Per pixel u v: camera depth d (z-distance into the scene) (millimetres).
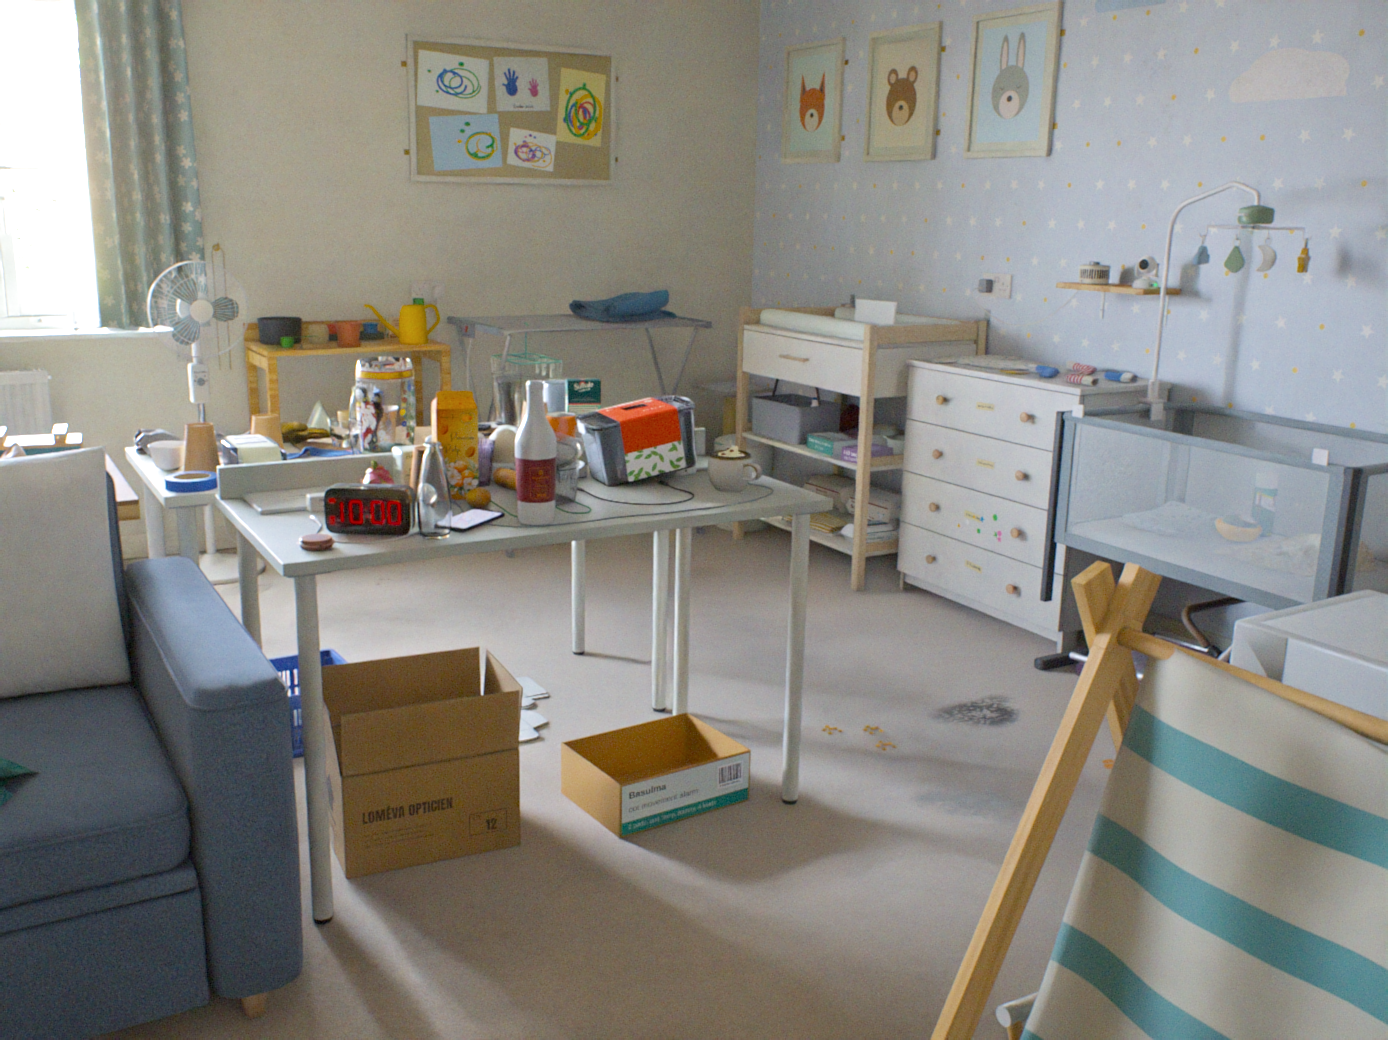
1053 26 4333
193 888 2076
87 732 2244
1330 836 1162
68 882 1961
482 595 4600
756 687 3770
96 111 4531
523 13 5298
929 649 4121
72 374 4751
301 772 3158
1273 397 3784
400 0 5044
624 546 5291
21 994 1965
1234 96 3793
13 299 4737
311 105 4964
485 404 5585
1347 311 3560
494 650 4040
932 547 4554
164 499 2765
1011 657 4061
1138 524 3571
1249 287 3816
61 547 2382
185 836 2046
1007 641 4211
